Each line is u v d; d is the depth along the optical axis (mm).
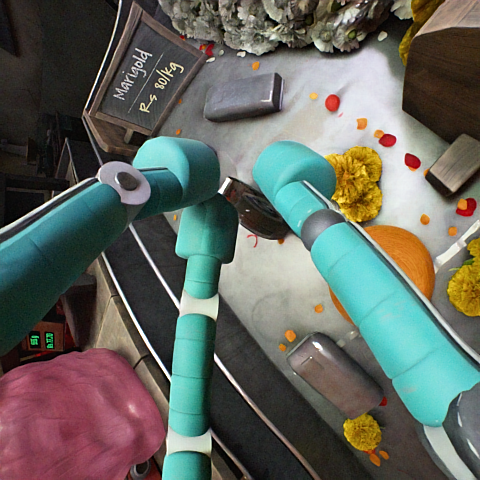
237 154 336
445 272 194
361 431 218
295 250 295
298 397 292
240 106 292
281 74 284
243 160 331
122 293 352
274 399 269
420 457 206
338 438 259
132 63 310
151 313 365
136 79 337
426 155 197
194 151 66
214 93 314
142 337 322
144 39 288
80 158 546
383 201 230
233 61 329
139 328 326
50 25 1518
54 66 1668
